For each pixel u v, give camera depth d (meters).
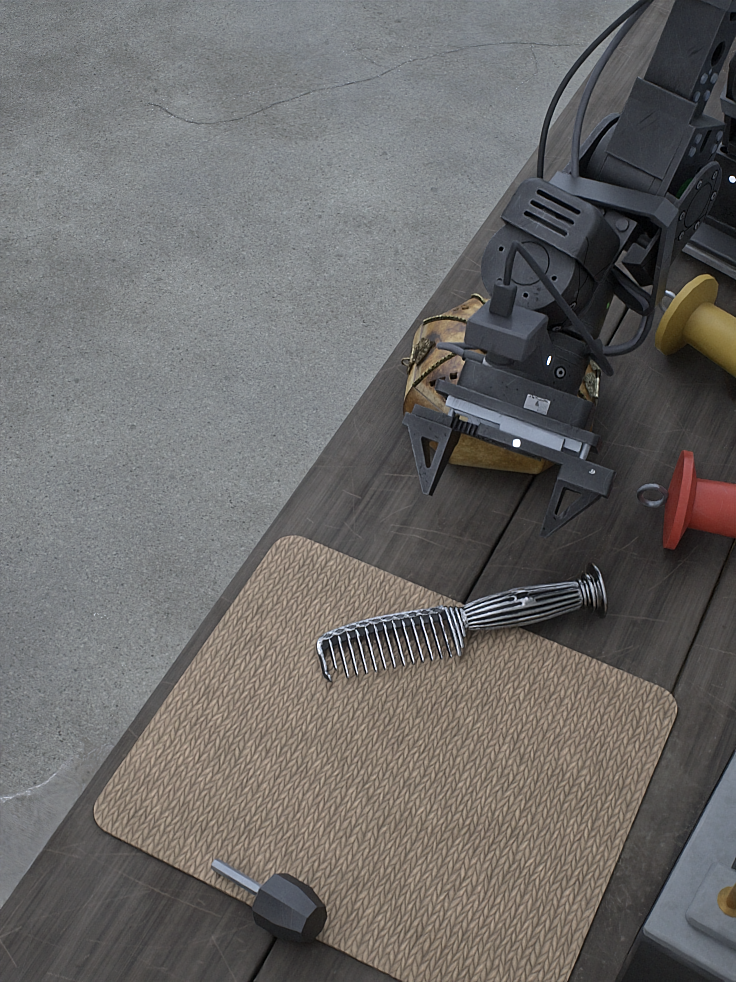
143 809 0.780
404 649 0.856
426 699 0.833
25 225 2.441
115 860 0.762
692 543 0.920
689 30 0.785
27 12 2.899
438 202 2.515
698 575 0.903
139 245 2.413
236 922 0.741
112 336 2.262
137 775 0.794
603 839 0.776
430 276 2.381
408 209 2.499
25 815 1.703
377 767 0.802
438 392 0.849
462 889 0.755
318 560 0.899
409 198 2.520
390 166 2.581
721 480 0.957
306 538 0.911
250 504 2.038
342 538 0.915
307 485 0.944
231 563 1.967
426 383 0.944
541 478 0.954
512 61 2.825
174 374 2.209
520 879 0.759
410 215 2.488
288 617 0.869
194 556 1.973
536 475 0.957
